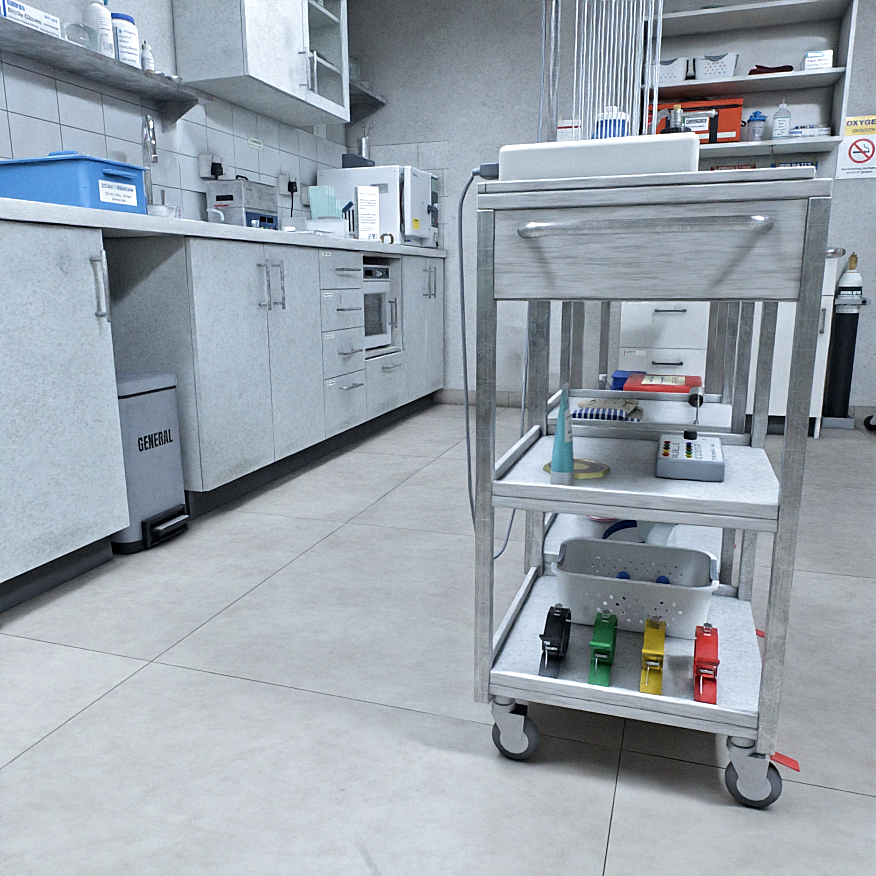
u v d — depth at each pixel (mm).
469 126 4117
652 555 1408
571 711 1281
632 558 1420
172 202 2926
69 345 1725
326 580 1850
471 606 1697
